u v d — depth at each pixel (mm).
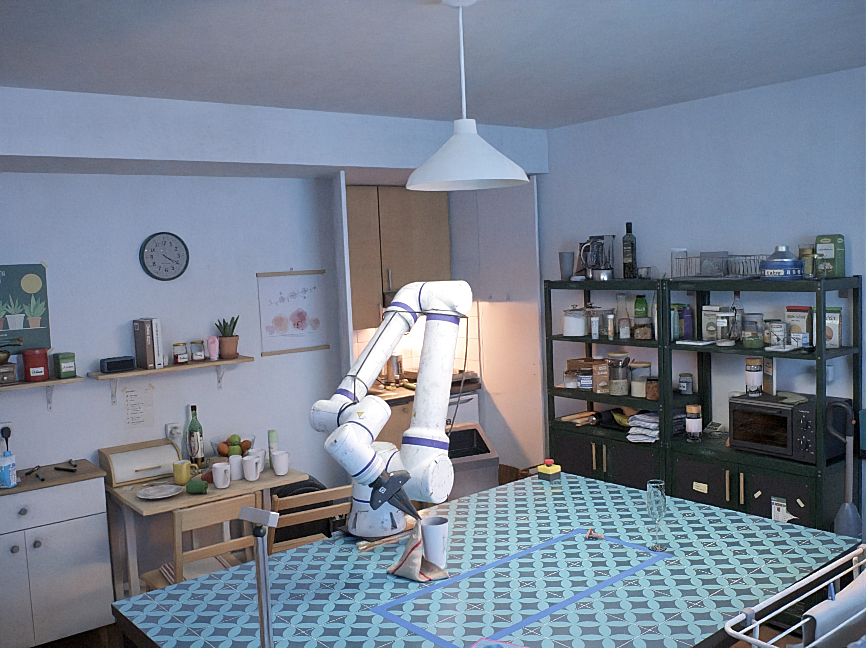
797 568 2356
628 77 3534
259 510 1639
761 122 3879
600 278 4418
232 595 2349
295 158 3949
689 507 2954
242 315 4464
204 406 4350
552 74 3411
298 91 3528
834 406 3323
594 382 4415
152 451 3990
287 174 4402
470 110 4194
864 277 3559
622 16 2588
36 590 3542
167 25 2464
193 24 2467
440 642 2009
